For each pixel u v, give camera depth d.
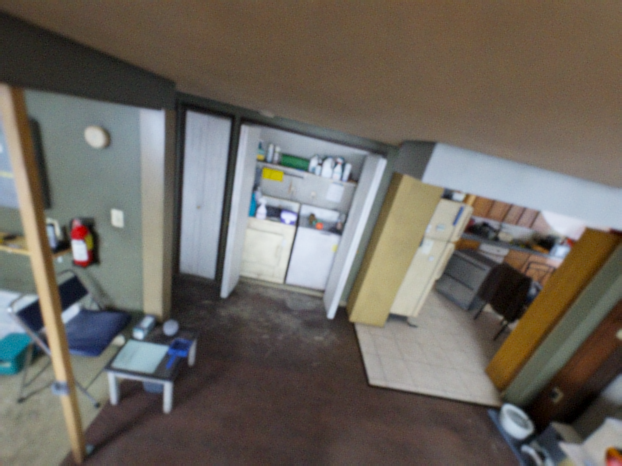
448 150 1.222
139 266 1.839
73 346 1.559
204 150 2.648
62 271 1.679
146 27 0.463
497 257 5.002
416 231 2.644
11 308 1.370
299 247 3.279
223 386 2.005
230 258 2.760
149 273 1.838
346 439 1.851
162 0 0.320
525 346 2.453
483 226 5.122
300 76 0.551
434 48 0.268
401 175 2.482
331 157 3.270
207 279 3.235
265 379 2.142
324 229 3.316
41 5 0.492
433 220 2.800
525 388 2.325
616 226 1.359
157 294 1.908
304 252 3.305
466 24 0.212
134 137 1.500
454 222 2.778
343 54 0.353
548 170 1.253
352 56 0.352
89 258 1.738
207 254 3.125
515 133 0.590
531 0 0.167
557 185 1.279
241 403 1.916
